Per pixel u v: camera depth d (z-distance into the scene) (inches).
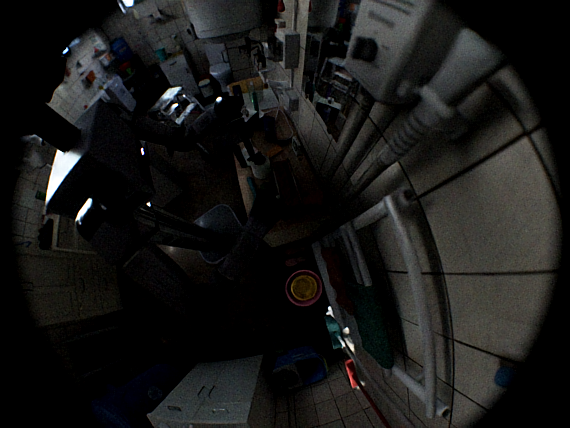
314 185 29.28
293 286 53.81
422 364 10.14
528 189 2.37
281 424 24.30
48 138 4.12
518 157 2.49
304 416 25.98
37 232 20.96
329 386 35.78
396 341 15.11
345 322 27.83
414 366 11.38
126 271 8.99
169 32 40.29
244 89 37.98
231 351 48.71
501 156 3.26
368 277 14.19
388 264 15.31
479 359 4.35
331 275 24.72
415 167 8.94
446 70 2.68
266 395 31.90
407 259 7.94
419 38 2.80
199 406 21.77
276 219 16.28
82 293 30.26
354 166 16.80
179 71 59.53
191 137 20.68
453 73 2.52
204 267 56.23
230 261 14.50
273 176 29.61
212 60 64.62
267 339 50.39
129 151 11.88
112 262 8.13
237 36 19.34
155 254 10.61
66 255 27.55
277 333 51.05
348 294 18.38
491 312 4.35
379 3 2.73
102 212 7.14
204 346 48.59
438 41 2.62
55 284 20.58
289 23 14.07
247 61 35.49
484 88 2.67
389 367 11.39
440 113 3.89
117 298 45.91
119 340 45.12
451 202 6.89
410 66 4.16
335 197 24.91
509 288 3.46
